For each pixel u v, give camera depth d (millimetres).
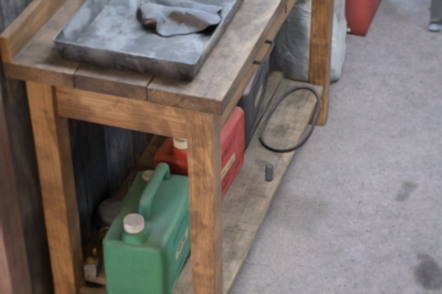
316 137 3603
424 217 3275
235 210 3056
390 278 3067
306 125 3401
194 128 2386
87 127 2911
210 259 2596
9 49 2364
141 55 2294
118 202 3039
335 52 3746
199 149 2415
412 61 3968
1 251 2567
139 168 3214
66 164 2611
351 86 3842
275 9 2557
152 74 2327
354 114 3706
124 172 3247
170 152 2941
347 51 4029
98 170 3042
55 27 2497
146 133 3365
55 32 2479
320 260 3128
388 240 3194
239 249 2927
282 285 3048
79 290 2839
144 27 2475
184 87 2296
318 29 3442
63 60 2385
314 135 3612
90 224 3058
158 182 2757
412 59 3979
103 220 2994
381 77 3886
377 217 3276
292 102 3481
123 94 2332
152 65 2306
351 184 3403
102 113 2471
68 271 2778
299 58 3743
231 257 2902
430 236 3207
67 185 2639
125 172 3255
